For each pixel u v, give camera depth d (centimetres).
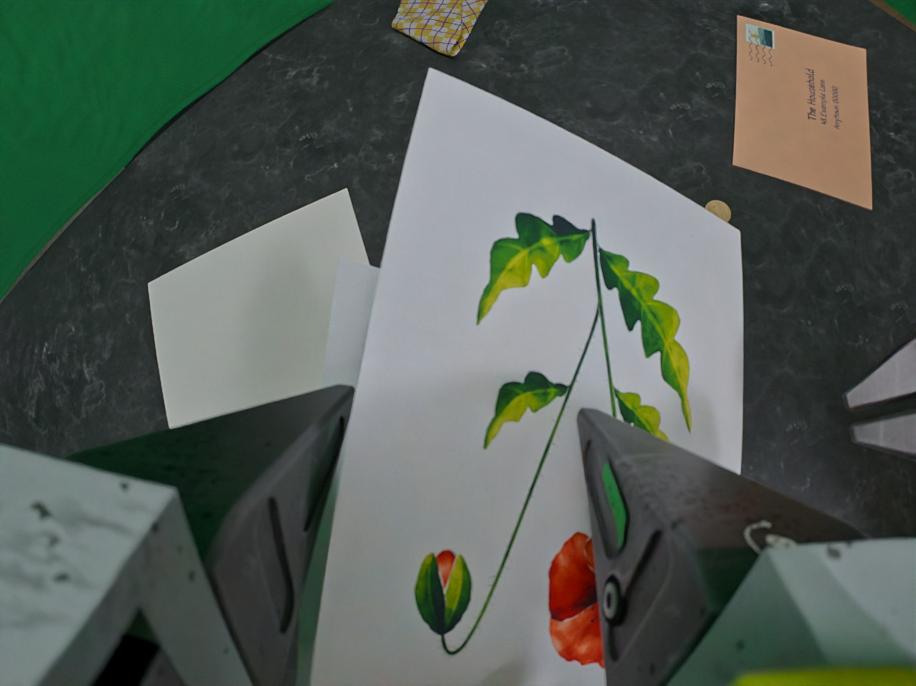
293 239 39.1
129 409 38.9
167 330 39.6
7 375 42.9
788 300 32.0
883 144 32.7
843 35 35.2
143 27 34.6
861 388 8.2
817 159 33.3
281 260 38.9
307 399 8.4
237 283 39.2
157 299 40.4
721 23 37.3
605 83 37.7
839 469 29.0
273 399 36.6
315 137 41.1
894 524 27.3
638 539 5.8
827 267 31.8
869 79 34.0
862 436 8.1
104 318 41.4
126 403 39.1
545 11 40.3
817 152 33.4
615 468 7.0
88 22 31.4
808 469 29.5
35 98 32.7
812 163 33.3
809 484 29.2
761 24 36.4
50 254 44.9
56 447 39.8
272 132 42.1
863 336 30.4
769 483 29.8
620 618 5.9
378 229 38.2
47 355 42.1
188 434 6.0
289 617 6.1
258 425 6.8
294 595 6.2
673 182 35.1
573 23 39.5
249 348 37.8
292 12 43.4
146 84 39.9
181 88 42.9
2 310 44.9
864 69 34.1
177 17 35.9
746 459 30.4
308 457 6.6
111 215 44.0
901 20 113.4
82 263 43.5
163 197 43.0
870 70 34.2
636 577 5.7
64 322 42.4
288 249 39.0
